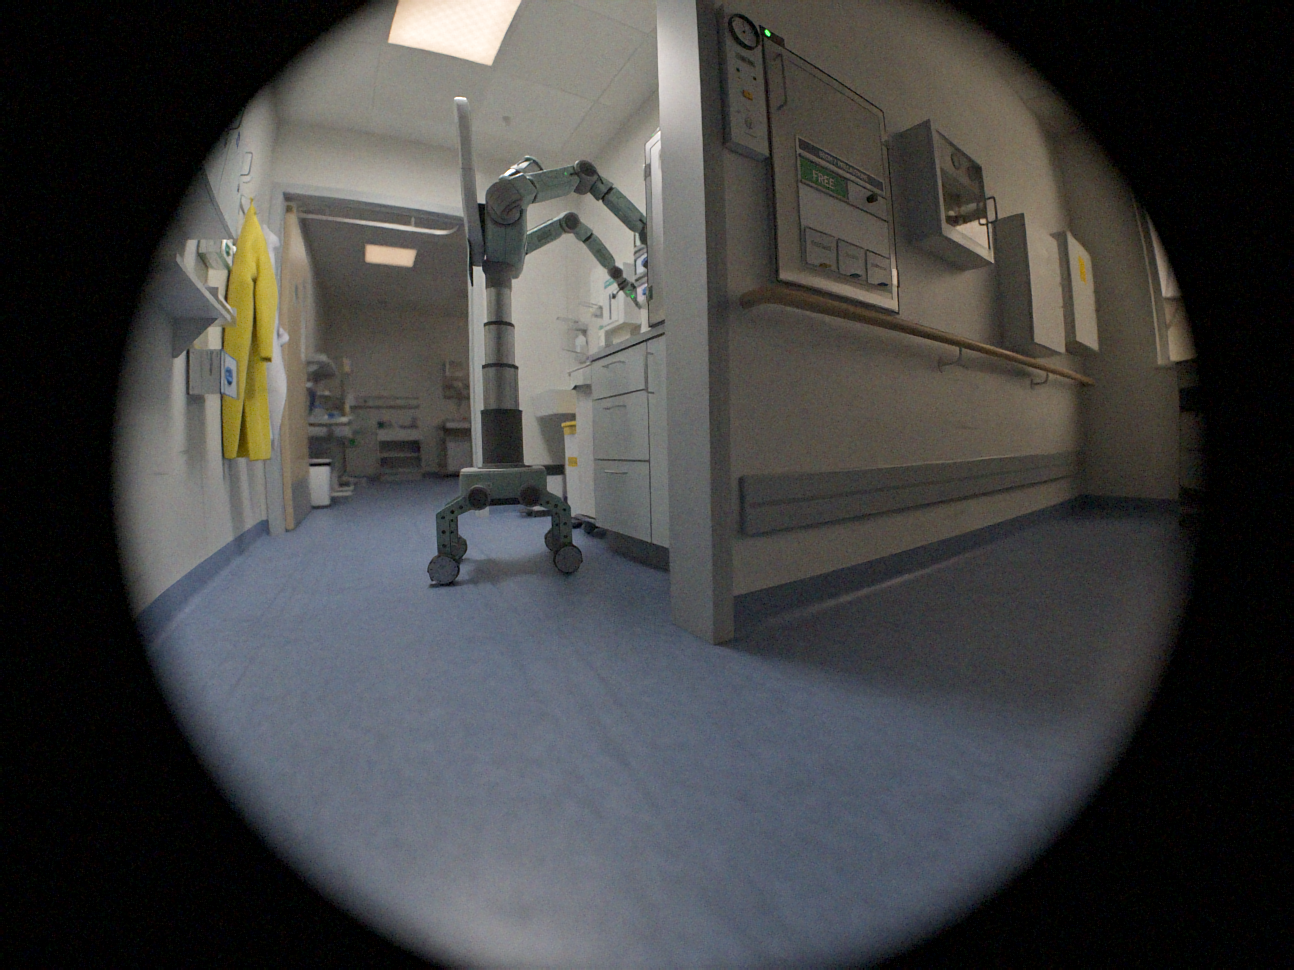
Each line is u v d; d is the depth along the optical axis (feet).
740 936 1.304
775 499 3.940
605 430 6.751
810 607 4.302
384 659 3.400
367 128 8.951
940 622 3.881
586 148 10.464
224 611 4.230
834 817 1.826
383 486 20.828
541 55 7.499
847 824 1.778
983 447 6.275
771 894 1.469
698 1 3.442
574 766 2.234
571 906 1.437
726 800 1.976
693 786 2.077
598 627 4.074
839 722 2.537
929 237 4.965
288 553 6.985
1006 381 6.718
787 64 3.970
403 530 9.149
